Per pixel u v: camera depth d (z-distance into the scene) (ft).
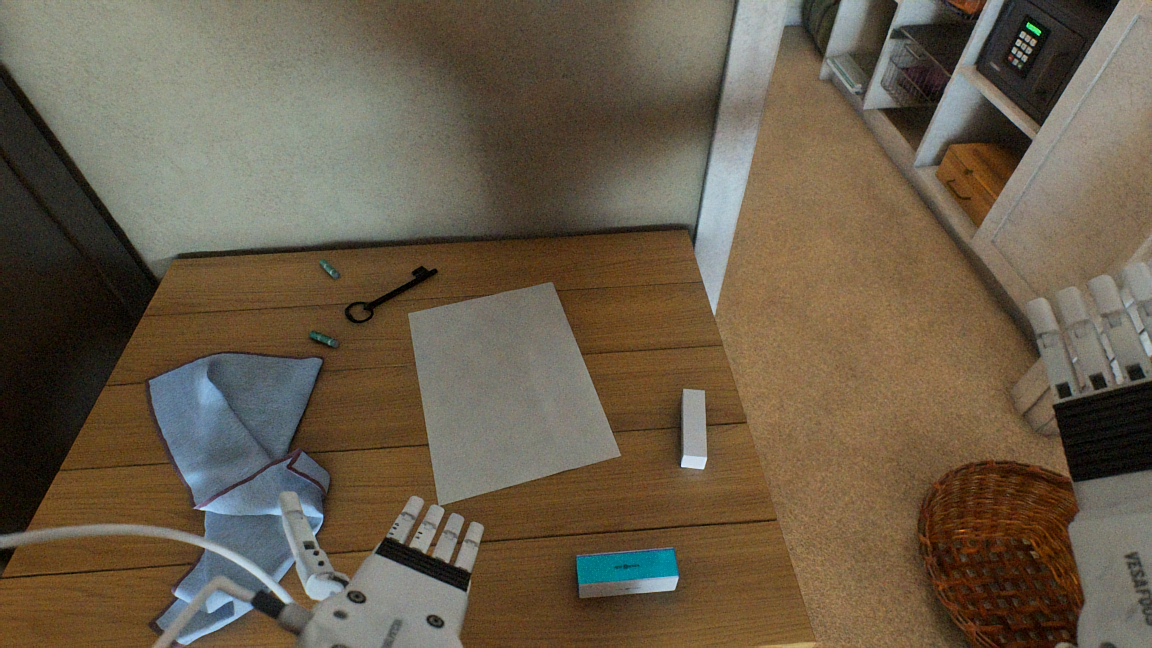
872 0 8.409
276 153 2.703
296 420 2.352
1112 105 4.534
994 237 5.799
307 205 2.918
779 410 5.269
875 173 7.585
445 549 1.636
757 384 5.458
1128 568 1.018
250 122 2.587
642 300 2.789
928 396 5.340
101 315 2.789
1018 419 5.167
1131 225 4.446
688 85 2.601
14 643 1.860
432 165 2.803
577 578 1.874
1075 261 4.933
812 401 5.326
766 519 2.084
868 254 6.587
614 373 2.511
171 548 2.050
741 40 2.421
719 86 2.614
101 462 2.275
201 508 2.083
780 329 5.890
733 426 2.331
